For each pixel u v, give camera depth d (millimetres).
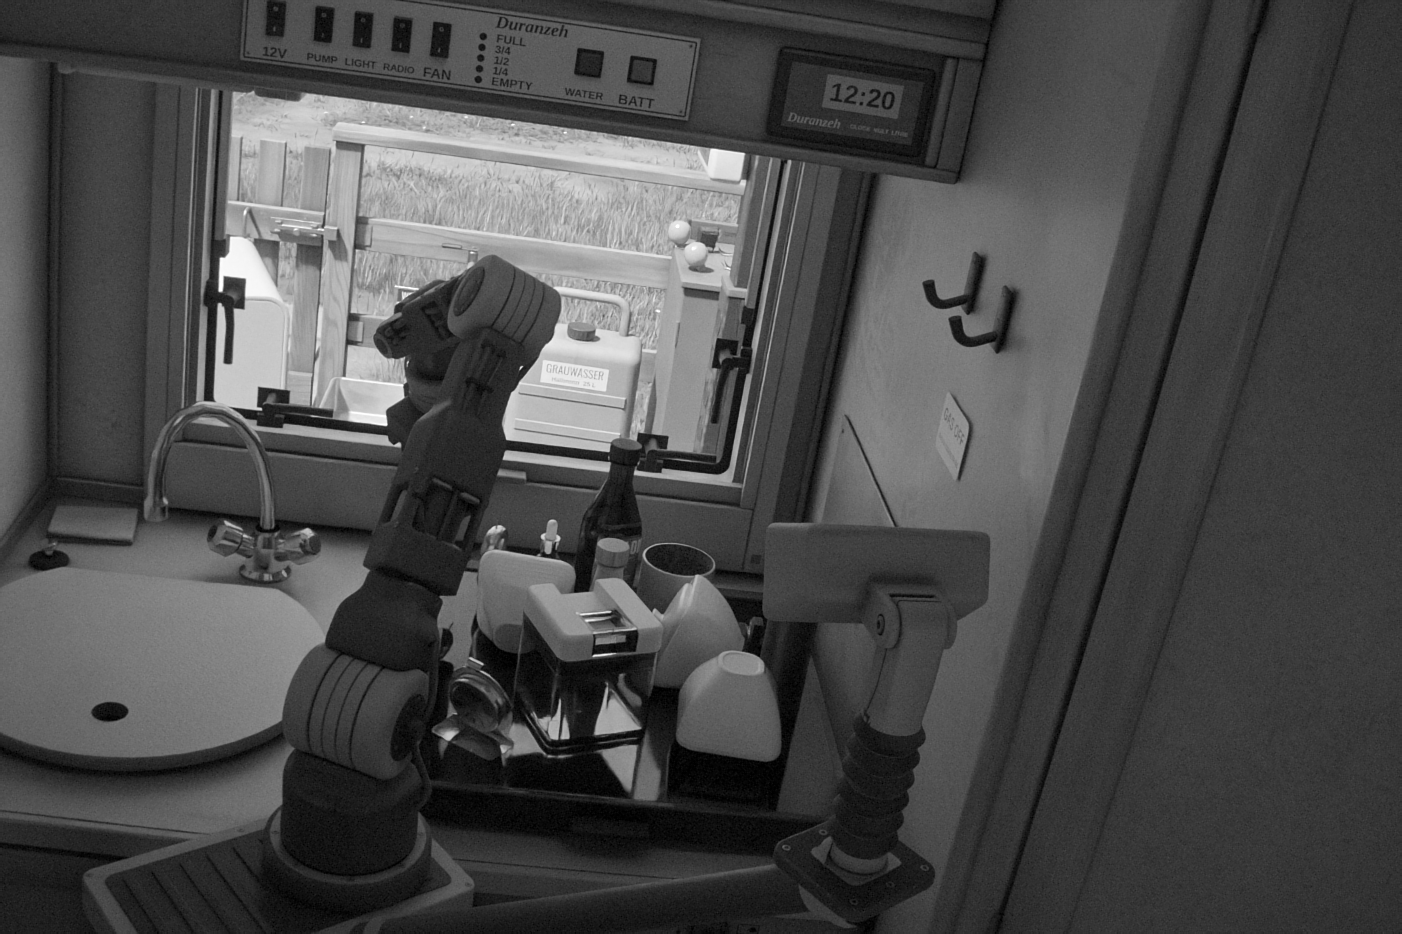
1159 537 1005
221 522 1685
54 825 1270
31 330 1683
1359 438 906
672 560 1695
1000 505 1175
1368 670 924
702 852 1388
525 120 1340
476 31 1316
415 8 1304
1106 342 999
